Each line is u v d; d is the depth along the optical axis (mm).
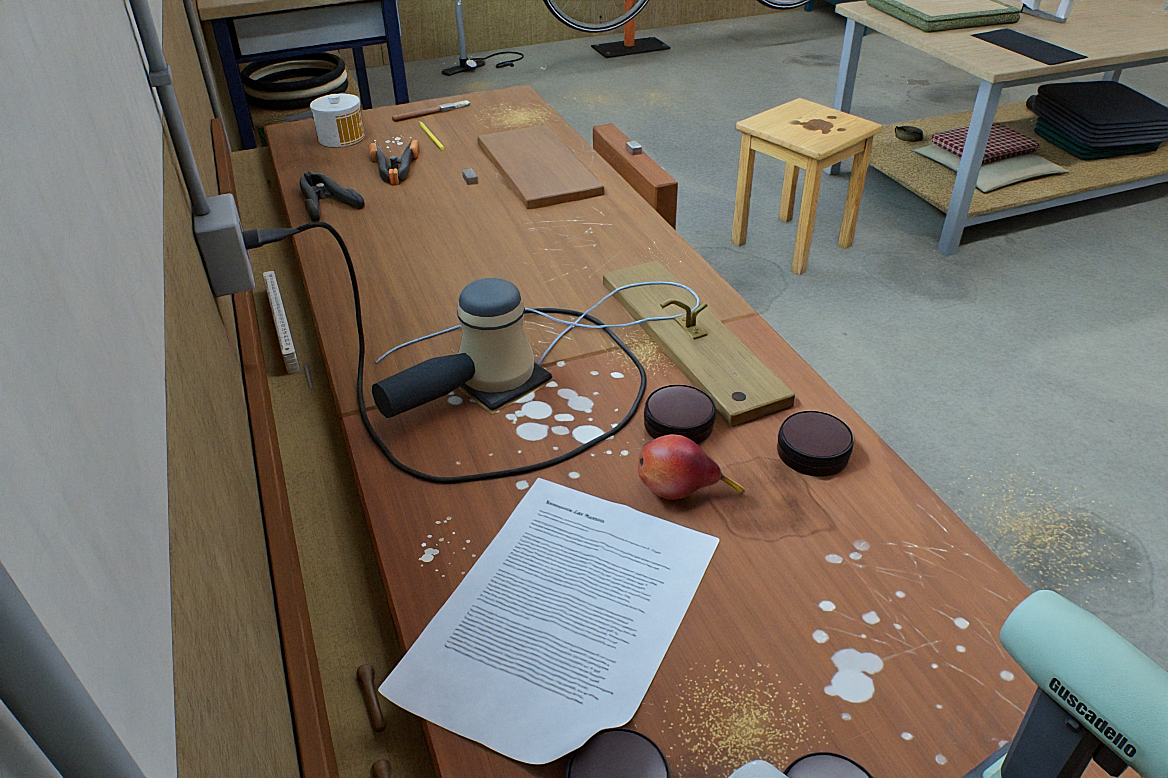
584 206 1463
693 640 791
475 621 810
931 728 718
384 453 993
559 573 853
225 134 1903
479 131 1725
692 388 1030
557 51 4869
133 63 758
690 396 1018
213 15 2445
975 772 642
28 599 239
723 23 5251
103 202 482
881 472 956
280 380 1176
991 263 3004
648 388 1078
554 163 1557
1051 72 2671
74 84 478
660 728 723
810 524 899
